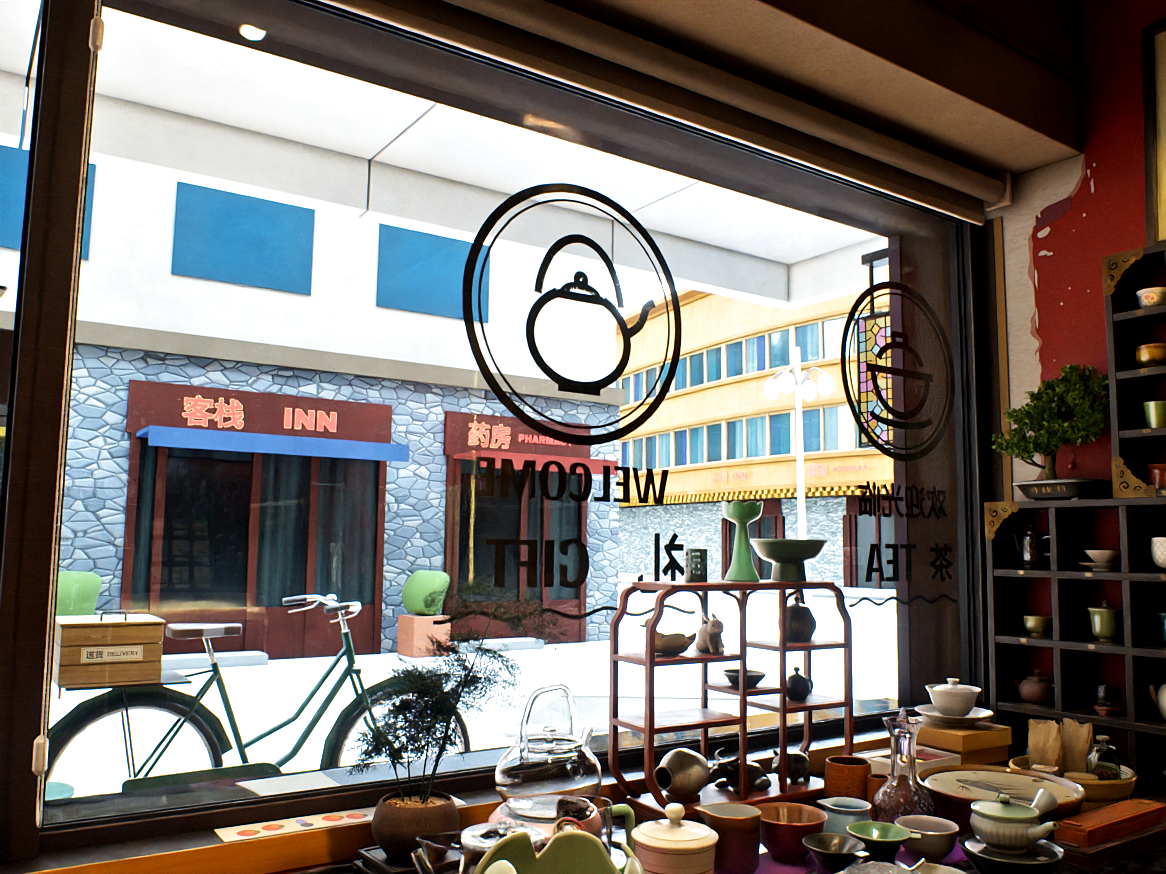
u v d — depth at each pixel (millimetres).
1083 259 2080
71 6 1178
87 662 3245
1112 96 2048
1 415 1634
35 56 2916
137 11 1470
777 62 1726
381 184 3745
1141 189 1984
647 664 1359
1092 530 2022
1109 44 2060
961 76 1845
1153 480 1846
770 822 1229
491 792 1419
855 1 1673
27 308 1125
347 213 3739
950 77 1823
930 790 1383
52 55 1162
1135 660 1831
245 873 1161
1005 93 1933
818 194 2217
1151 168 1919
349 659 3924
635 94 1644
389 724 1214
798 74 1769
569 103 1775
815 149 1907
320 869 1181
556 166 3760
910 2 1769
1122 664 1949
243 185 3449
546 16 1487
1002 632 2084
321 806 1296
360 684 3901
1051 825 1137
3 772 1072
